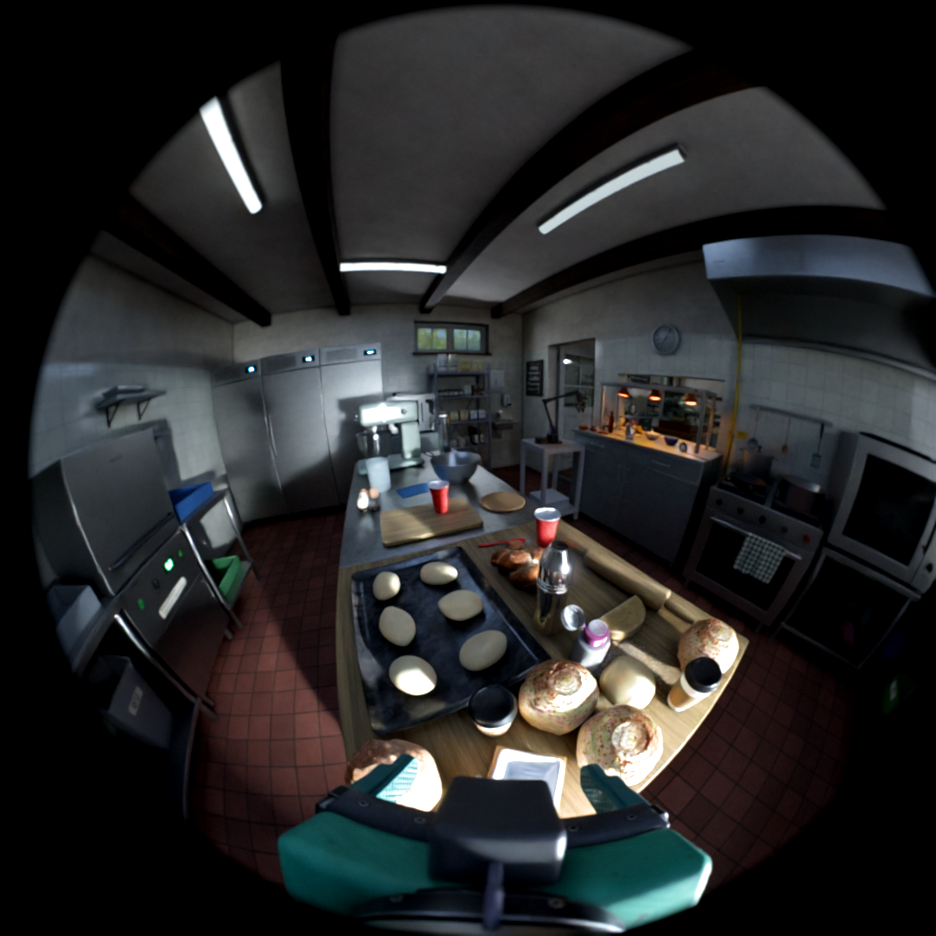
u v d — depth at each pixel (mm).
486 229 1260
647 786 433
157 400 835
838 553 542
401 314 3025
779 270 507
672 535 1700
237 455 1965
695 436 2882
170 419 1027
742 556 1067
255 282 1319
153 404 792
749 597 1039
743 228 637
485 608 531
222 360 1809
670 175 574
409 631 424
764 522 984
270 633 1089
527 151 631
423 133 468
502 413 4223
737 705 621
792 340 897
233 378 1726
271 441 2153
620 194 866
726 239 800
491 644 395
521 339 3983
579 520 2693
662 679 319
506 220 1154
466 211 1183
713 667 235
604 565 596
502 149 622
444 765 213
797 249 364
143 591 339
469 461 1388
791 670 613
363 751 166
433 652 413
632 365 2337
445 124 431
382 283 2234
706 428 3297
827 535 622
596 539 2325
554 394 3782
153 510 522
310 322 2474
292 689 797
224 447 1855
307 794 320
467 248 1516
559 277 2191
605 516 2348
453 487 1243
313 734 611
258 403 1965
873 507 360
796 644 743
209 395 1627
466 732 268
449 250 1731
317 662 1010
